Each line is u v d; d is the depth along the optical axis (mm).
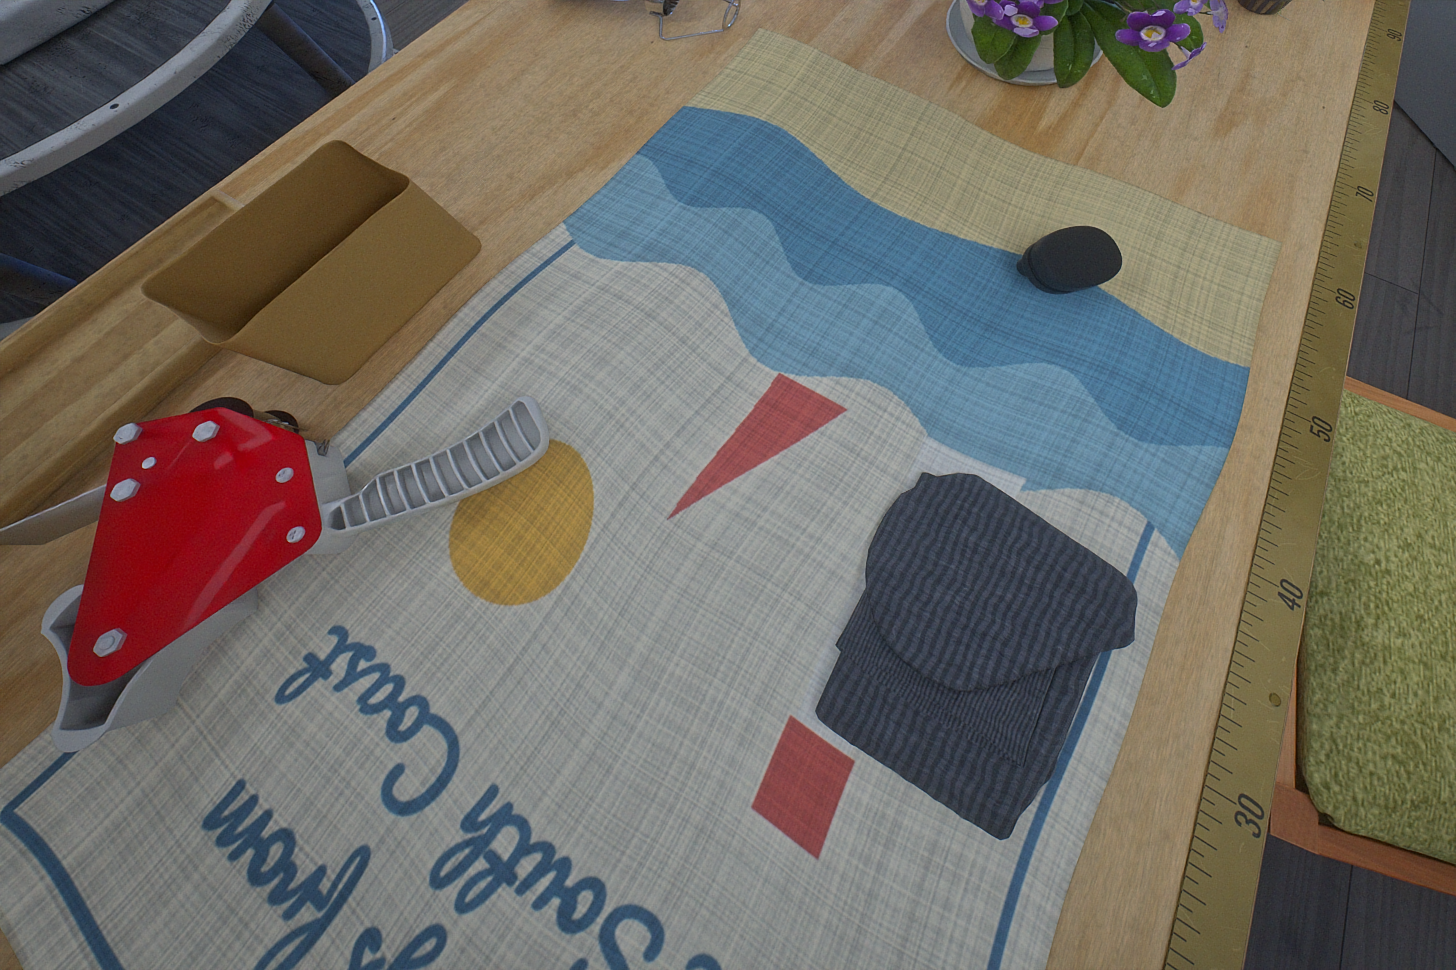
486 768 365
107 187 805
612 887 340
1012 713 372
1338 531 775
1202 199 583
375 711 377
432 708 378
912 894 340
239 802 355
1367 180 595
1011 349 503
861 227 560
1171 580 419
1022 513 426
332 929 330
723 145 606
